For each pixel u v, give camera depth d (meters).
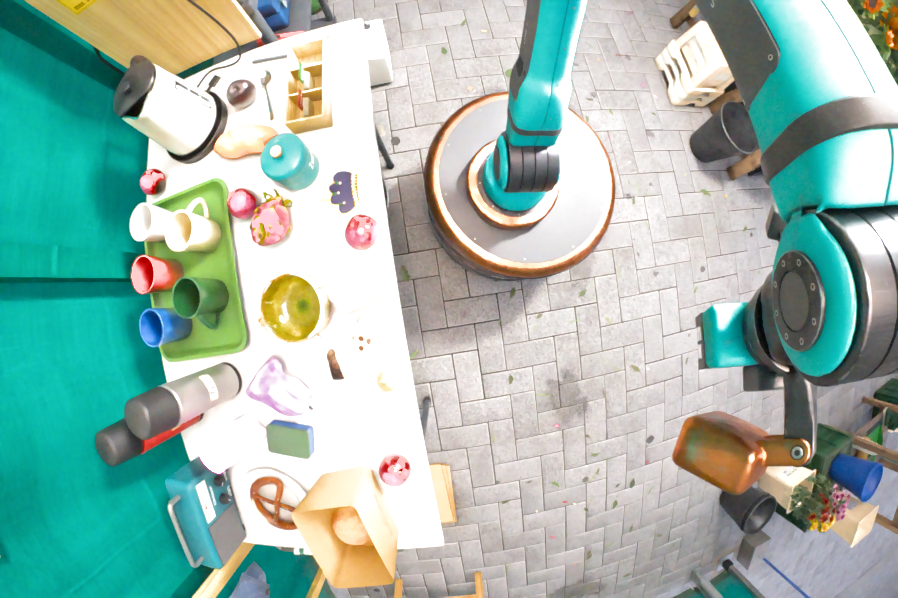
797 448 0.120
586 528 1.380
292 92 0.588
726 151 1.113
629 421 1.364
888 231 0.061
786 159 0.103
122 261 0.608
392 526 0.592
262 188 0.619
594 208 0.915
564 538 1.380
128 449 0.397
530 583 1.389
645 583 1.379
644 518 1.369
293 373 0.623
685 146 1.336
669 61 1.225
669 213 1.346
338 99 0.612
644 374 1.360
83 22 0.320
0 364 0.305
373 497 0.562
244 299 0.623
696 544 1.363
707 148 1.209
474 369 1.377
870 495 0.772
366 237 0.560
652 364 1.358
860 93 0.059
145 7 0.372
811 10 0.066
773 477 1.220
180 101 0.481
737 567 1.356
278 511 0.601
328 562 0.505
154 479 0.652
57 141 0.443
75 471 0.414
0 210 0.325
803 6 0.068
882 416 1.072
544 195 0.814
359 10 1.367
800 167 0.094
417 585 1.403
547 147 0.651
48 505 0.327
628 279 1.354
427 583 1.401
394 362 0.618
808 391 0.127
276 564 0.991
